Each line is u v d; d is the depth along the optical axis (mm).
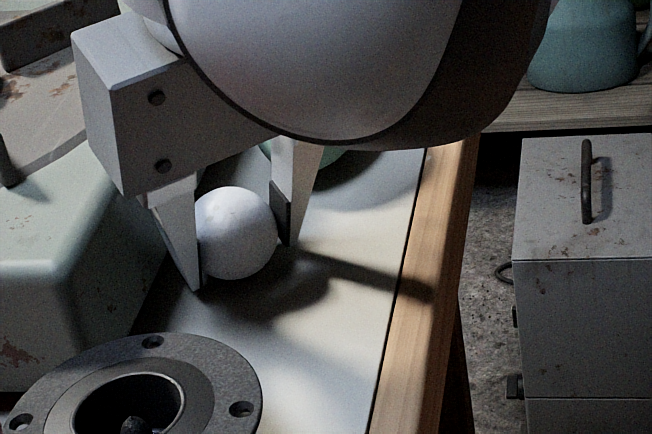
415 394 505
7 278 487
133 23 464
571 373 1546
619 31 1876
